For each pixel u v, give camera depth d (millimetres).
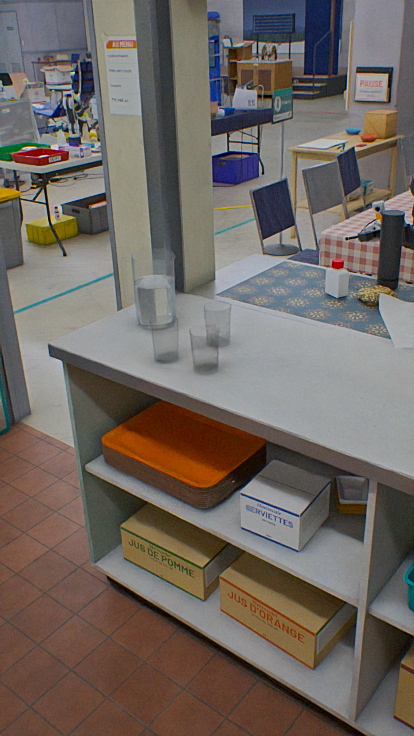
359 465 1344
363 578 1508
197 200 2099
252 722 1856
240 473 1933
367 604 1543
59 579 2360
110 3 1933
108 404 2102
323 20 15303
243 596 1948
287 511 1680
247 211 6699
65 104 5618
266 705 1900
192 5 1870
